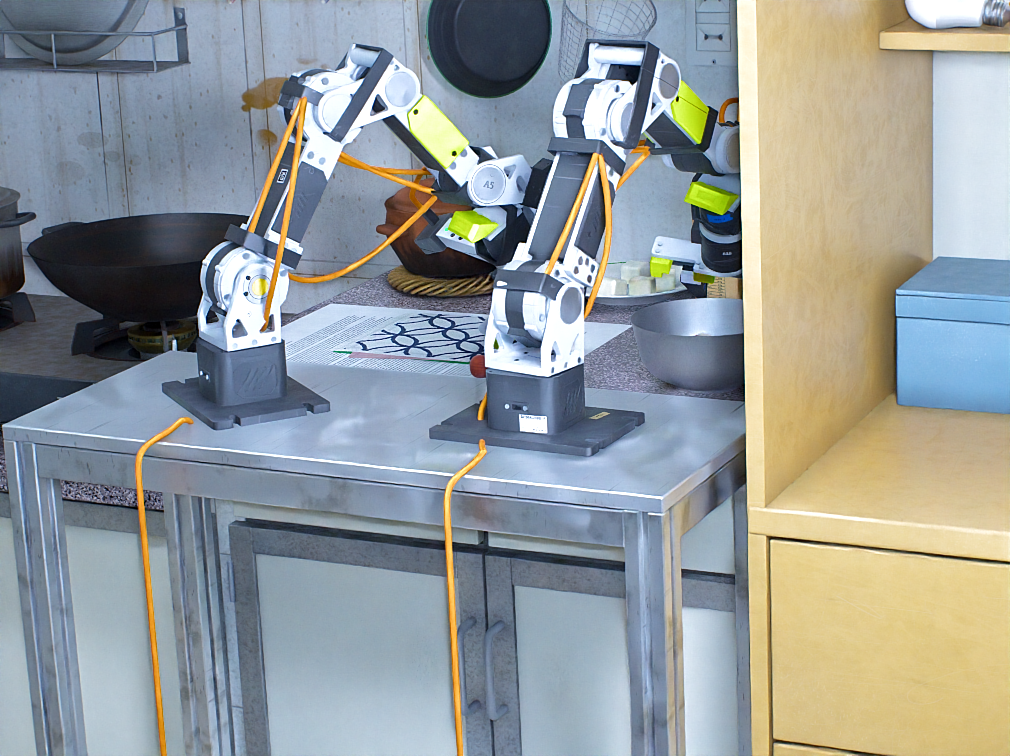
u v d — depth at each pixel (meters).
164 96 3.520
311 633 2.902
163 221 3.325
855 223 2.496
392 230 3.118
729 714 2.685
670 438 2.380
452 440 2.403
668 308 2.740
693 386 2.633
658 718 2.268
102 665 3.055
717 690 2.684
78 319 3.340
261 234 2.531
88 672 3.068
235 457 2.408
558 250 2.355
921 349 2.584
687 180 3.201
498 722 2.812
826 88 2.379
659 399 2.514
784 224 2.295
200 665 2.850
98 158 3.598
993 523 2.231
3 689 3.137
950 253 2.763
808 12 2.313
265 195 2.498
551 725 2.789
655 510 2.213
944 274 2.633
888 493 2.328
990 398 2.565
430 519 2.326
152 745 3.053
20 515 2.552
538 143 3.281
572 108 2.407
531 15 3.222
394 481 2.331
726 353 2.598
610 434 2.371
